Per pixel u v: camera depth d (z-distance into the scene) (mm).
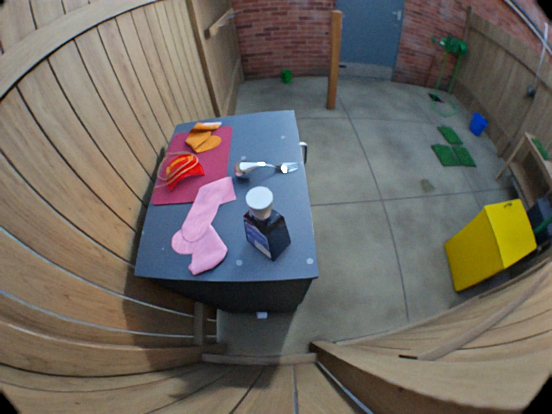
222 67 1788
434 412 71
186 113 1030
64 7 159
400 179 1760
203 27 1177
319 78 2826
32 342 120
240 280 451
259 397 345
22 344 95
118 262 488
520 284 398
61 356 171
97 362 257
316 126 2201
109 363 291
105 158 471
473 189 1618
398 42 2200
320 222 1607
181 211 558
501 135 1714
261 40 2384
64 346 192
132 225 580
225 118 764
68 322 254
